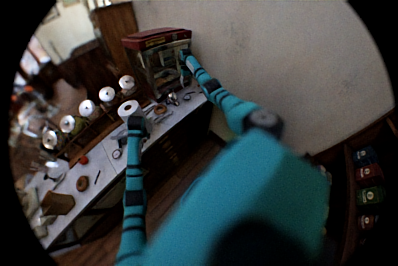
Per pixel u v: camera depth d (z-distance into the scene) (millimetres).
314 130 550
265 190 95
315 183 97
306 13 232
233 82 800
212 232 74
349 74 247
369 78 178
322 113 455
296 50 376
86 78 1289
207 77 466
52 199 245
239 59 636
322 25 220
